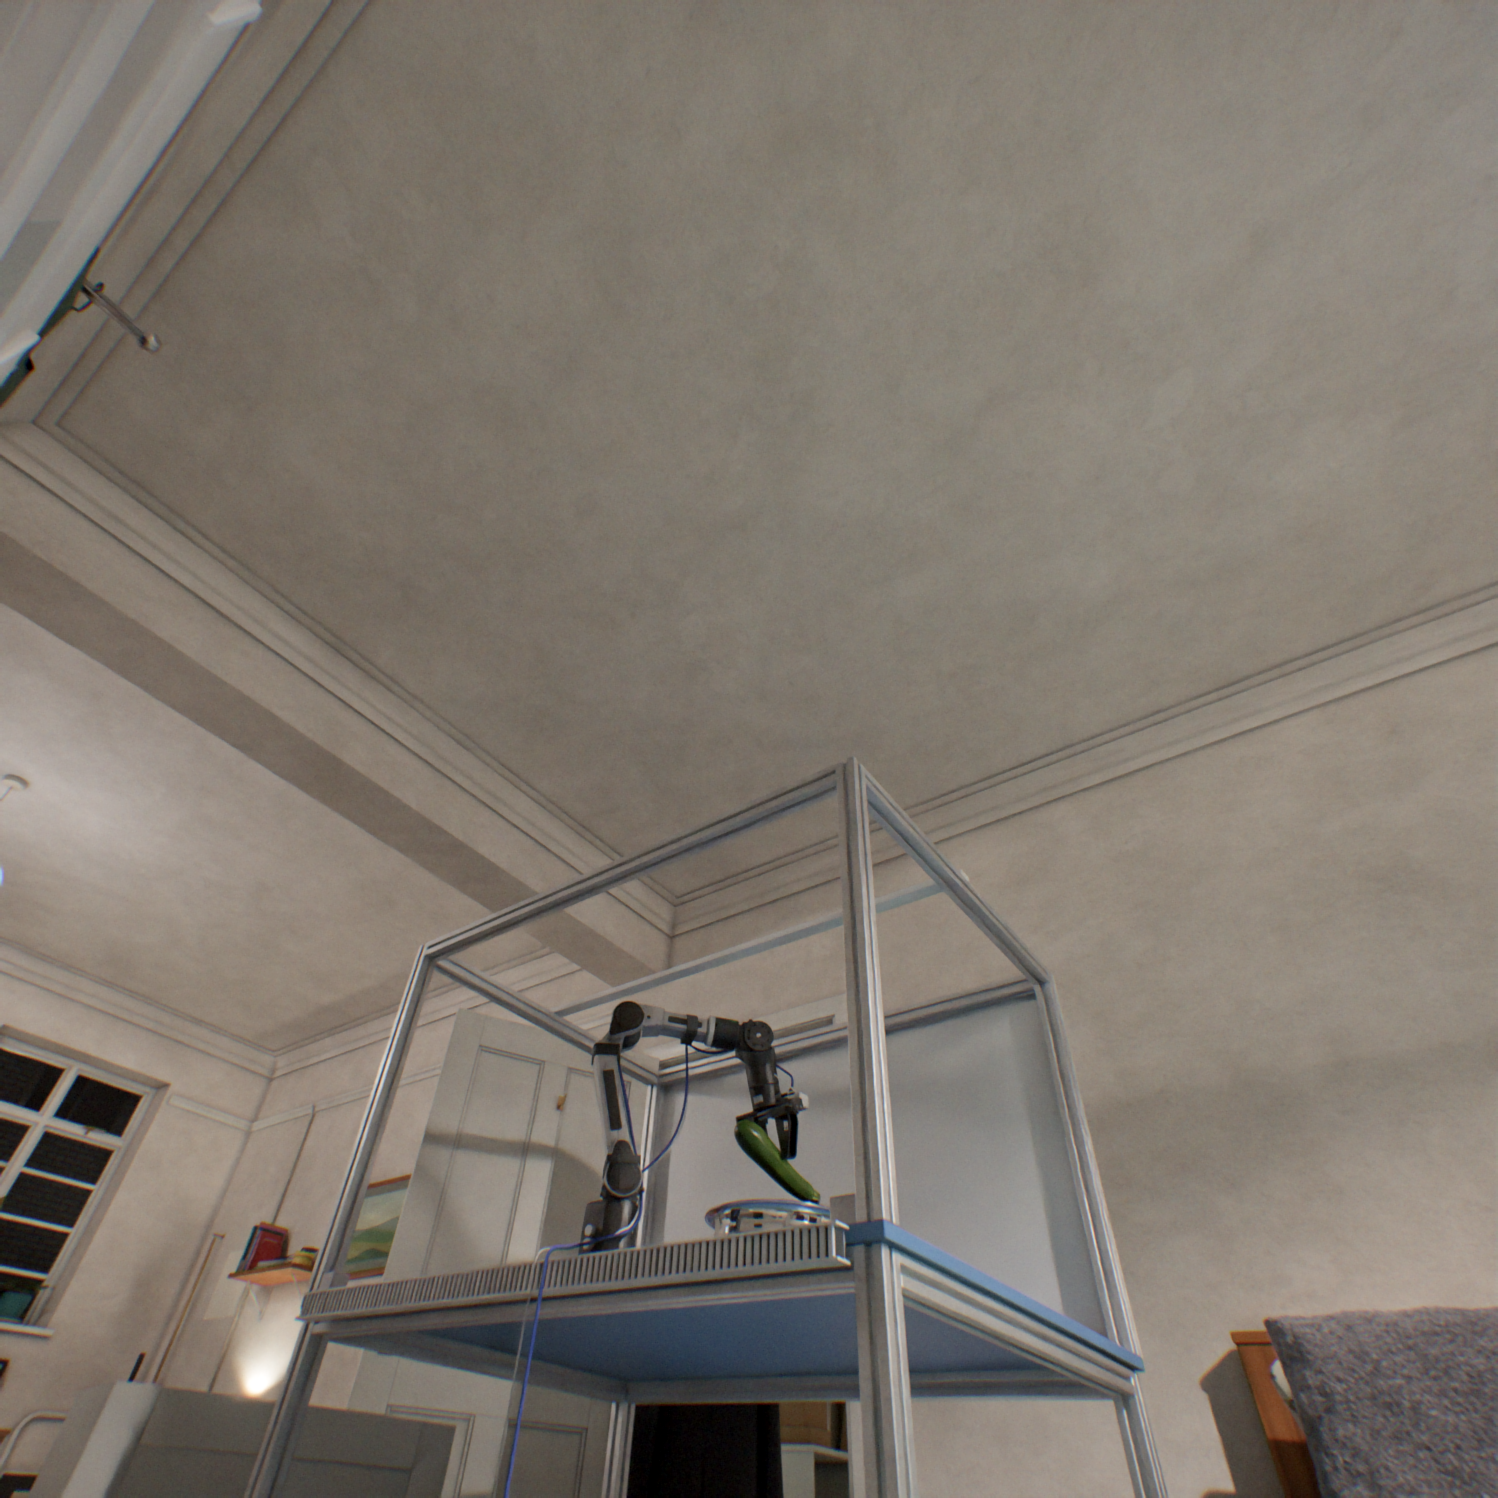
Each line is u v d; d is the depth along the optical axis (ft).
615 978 12.157
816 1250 3.457
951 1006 7.197
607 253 6.240
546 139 5.750
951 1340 4.874
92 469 7.763
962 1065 6.974
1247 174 5.664
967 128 5.565
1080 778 9.682
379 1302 4.889
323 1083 16.284
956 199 5.855
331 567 8.481
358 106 5.687
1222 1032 7.341
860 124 5.583
